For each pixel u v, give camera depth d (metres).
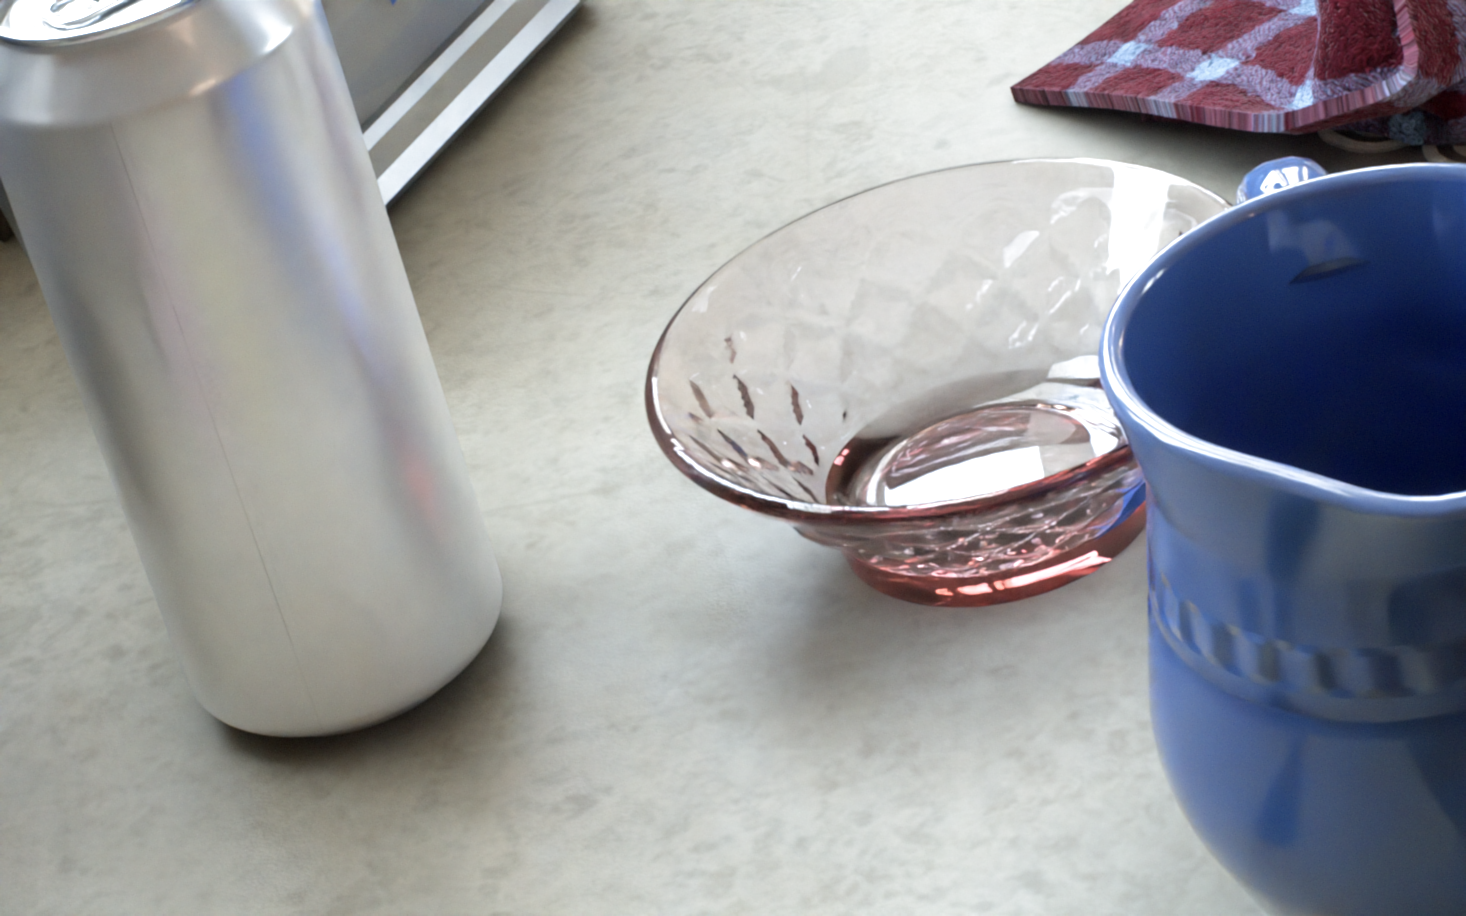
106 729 0.781
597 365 0.854
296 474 0.719
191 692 0.785
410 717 0.760
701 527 0.792
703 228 0.894
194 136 0.682
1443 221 0.619
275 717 0.749
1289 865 0.599
